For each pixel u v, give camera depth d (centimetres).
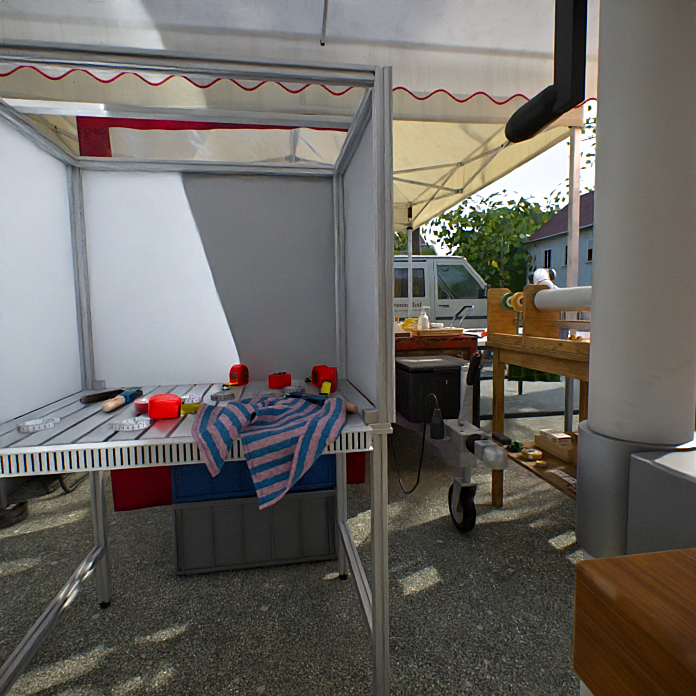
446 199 408.2
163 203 135.5
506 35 165.1
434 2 150.5
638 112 20.3
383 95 84.2
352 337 133.2
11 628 130.2
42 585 150.6
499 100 174.4
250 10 149.9
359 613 133.8
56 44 74.1
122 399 108.9
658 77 19.8
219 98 196.1
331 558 161.6
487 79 173.3
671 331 20.4
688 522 17.5
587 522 23.2
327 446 84.5
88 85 188.3
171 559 165.0
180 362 140.0
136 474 204.9
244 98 197.6
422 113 210.3
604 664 12.7
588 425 24.2
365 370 115.1
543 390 480.9
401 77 168.0
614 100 21.2
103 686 109.3
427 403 186.3
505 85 174.3
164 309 138.0
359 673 111.8
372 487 91.5
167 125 195.1
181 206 136.4
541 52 173.3
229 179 138.1
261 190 139.9
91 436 83.2
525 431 324.9
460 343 231.9
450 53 170.0
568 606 135.2
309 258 144.1
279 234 141.9
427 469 252.1
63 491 230.3
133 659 117.7
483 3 151.7
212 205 137.9
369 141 102.2
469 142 331.9
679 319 20.4
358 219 118.2
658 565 13.5
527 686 107.1
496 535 178.0
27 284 105.7
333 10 152.6
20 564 163.6
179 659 117.4
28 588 149.1
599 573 13.1
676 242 20.1
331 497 160.5
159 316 137.9
